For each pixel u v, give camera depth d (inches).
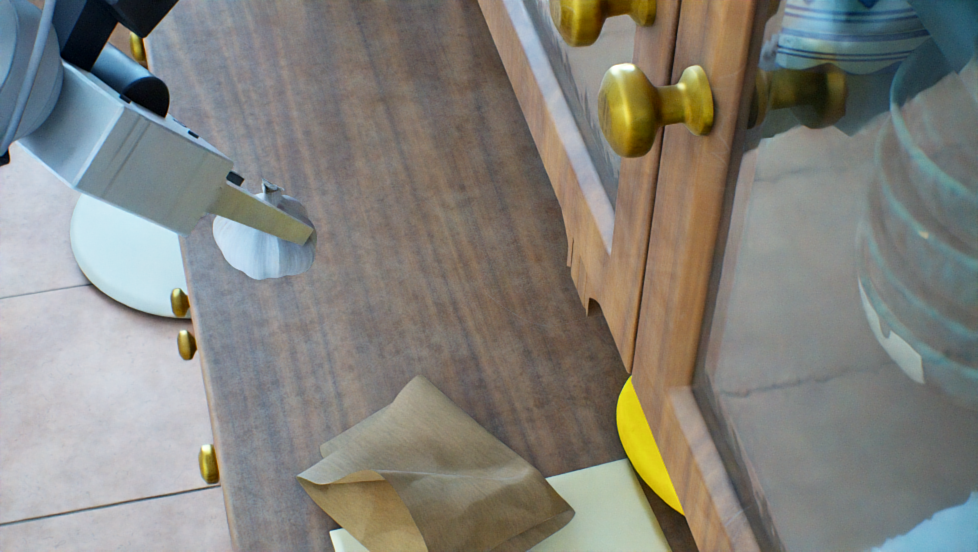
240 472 45.19
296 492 44.77
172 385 92.48
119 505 86.93
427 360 48.07
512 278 50.38
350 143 54.40
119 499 87.12
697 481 25.45
